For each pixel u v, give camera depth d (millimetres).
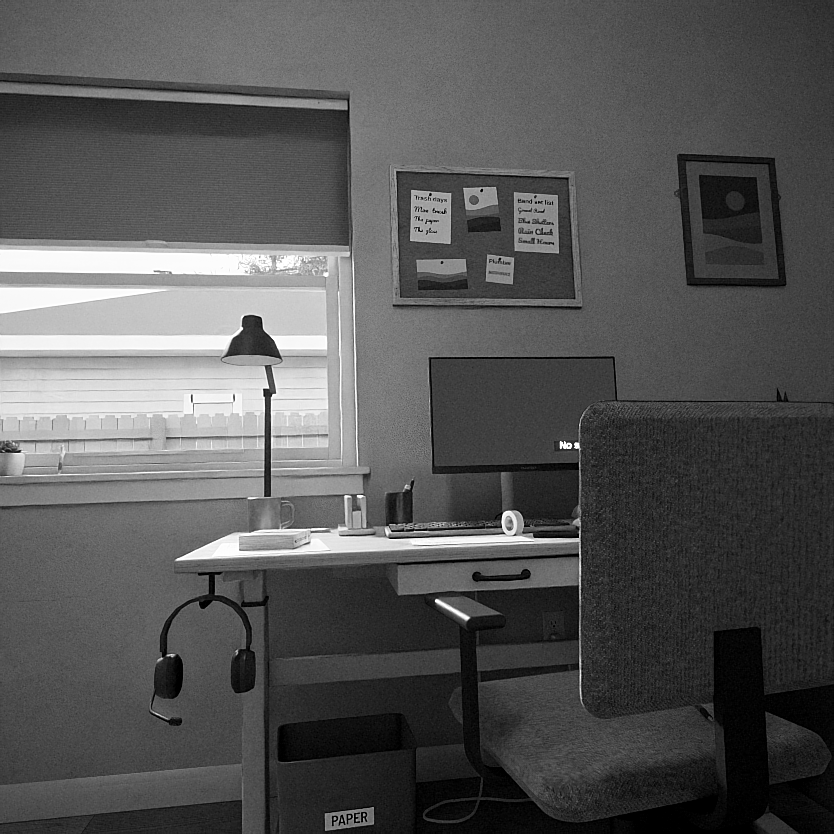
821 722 1601
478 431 1703
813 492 848
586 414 772
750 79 2220
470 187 2022
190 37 1958
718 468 805
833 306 2168
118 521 1780
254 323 1448
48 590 1736
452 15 2089
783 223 2176
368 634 1840
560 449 1729
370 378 1922
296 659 1463
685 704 797
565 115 2106
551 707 1046
